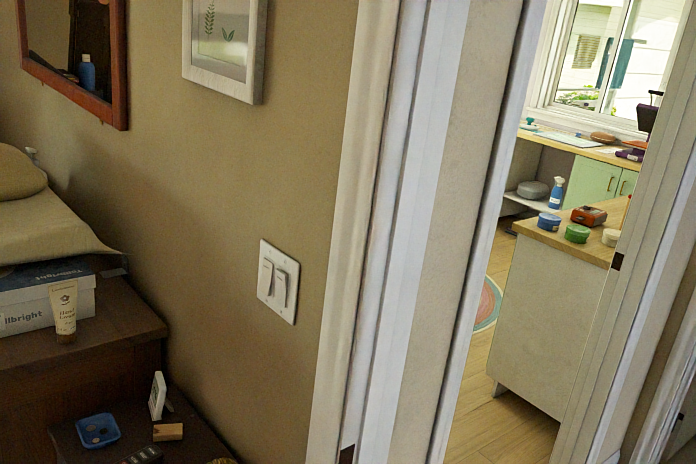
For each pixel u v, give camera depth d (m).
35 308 1.301
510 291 2.635
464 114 1.024
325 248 0.902
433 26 0.738
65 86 1.713
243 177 1.059
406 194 0.819
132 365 1.405
